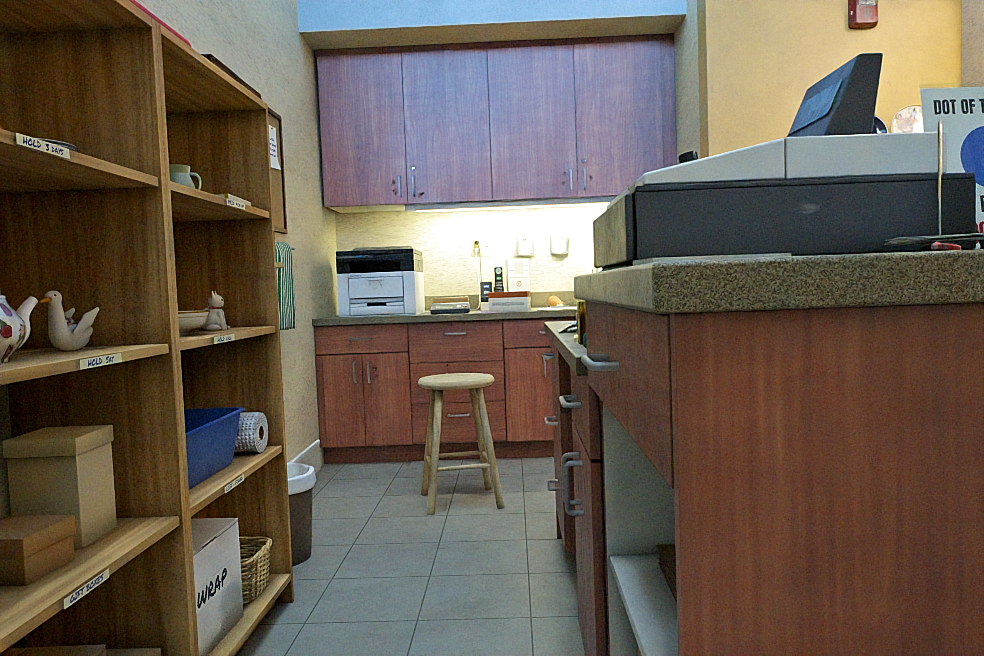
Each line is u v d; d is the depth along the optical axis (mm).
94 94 1411
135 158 1416
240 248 2074
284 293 2977
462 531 2702
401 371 3748
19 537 1120
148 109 1410
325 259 4048
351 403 3763
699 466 586
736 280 559
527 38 3902
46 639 1475
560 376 2132
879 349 578
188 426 1924
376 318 3712
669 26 3799
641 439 750
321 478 3556
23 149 1033
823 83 978
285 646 1868
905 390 579
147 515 1455
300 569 2388
